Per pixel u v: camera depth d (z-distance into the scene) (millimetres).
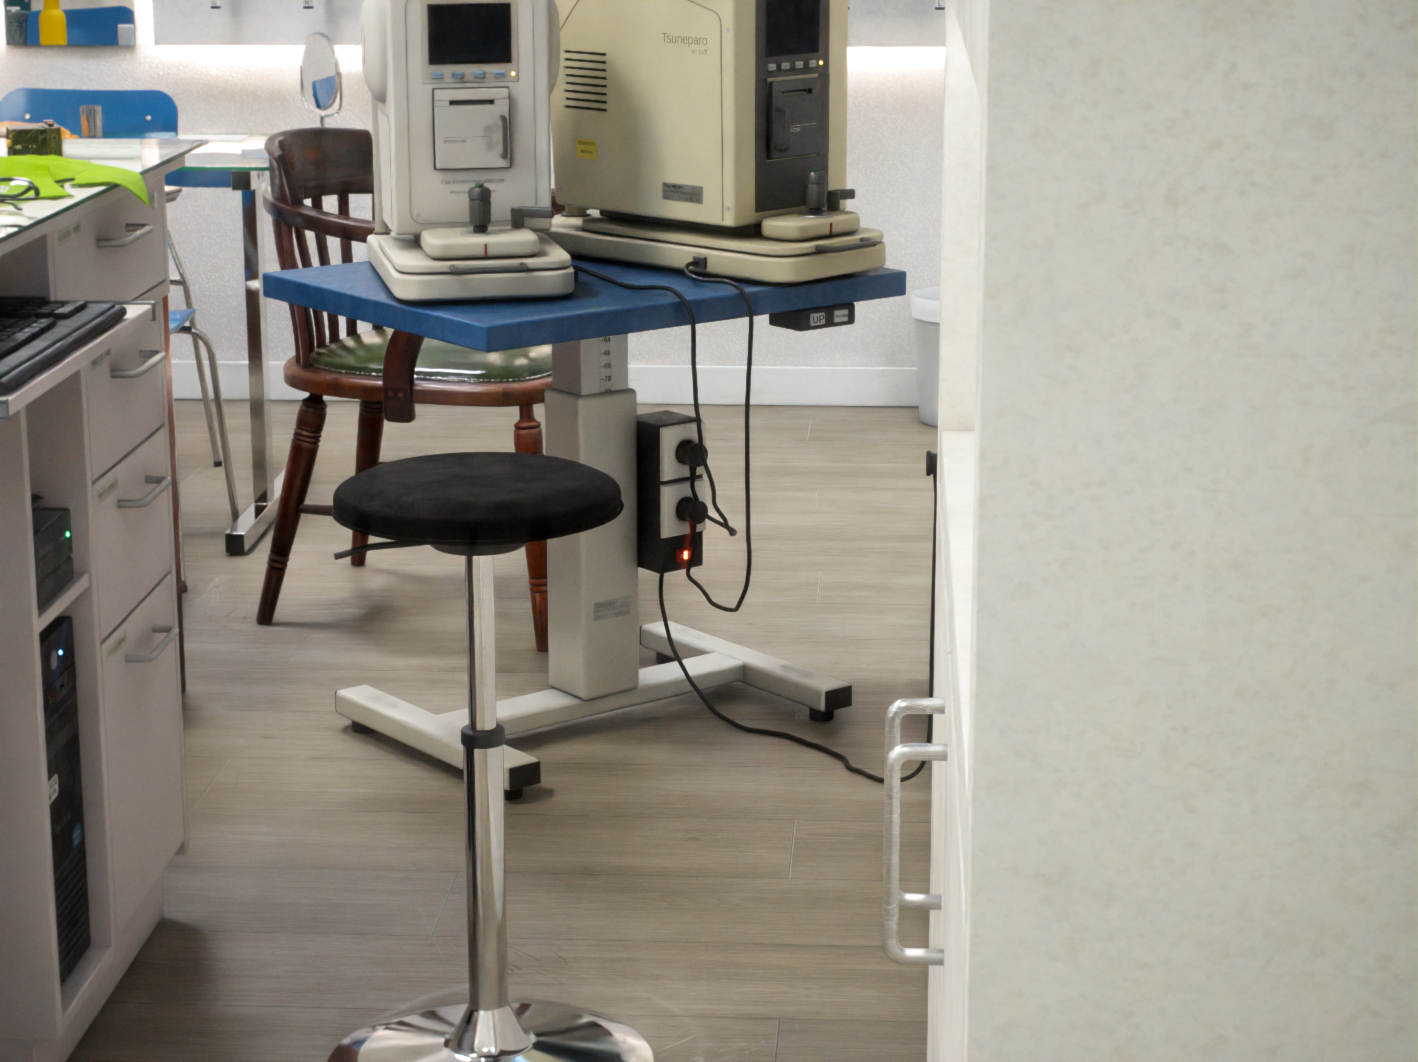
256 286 5711
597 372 4379
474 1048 3245
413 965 3602
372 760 4383
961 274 2115
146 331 3524
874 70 6805
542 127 4191
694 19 4233
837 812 4149
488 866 3211
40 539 3130
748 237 4304
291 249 4960
